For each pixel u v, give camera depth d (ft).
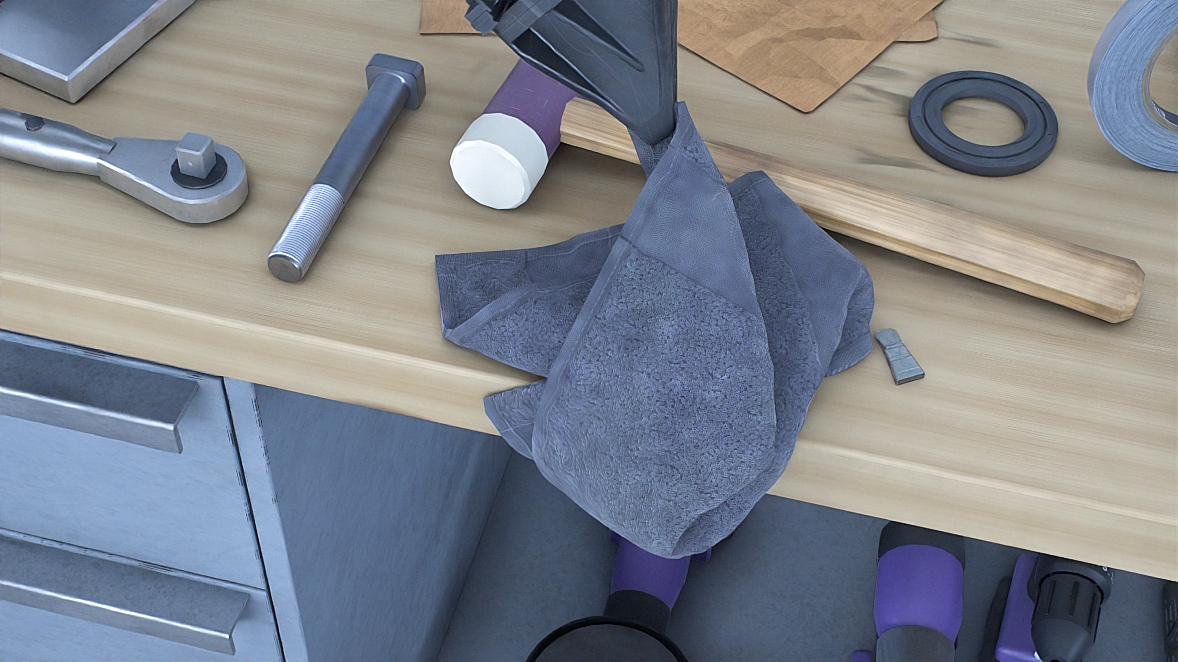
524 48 2.040
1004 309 2.399
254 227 2.475
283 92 2.680
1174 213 2.541
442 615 4.485
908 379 2.297
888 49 2.790
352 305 2.375
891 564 3.881
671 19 2.075
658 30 2.020
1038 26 2.841
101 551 3.197
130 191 2.485
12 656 3.619
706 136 2.633
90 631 3.438
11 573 3.174
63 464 2.984
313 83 2.697
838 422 2.253
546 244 2.465
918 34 2.805
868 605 4.685
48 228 2.463
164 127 2.618
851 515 4.891
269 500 2.901
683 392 2.148
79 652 3.523
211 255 2.434
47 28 2.684
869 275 2.344
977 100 2.707
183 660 3.429
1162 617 4.681
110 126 2.617
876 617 3.852
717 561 4.772
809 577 4.743
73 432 2.899
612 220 2.502
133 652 3.459
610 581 4.719
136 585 3.163
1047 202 2.550
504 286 2.387
